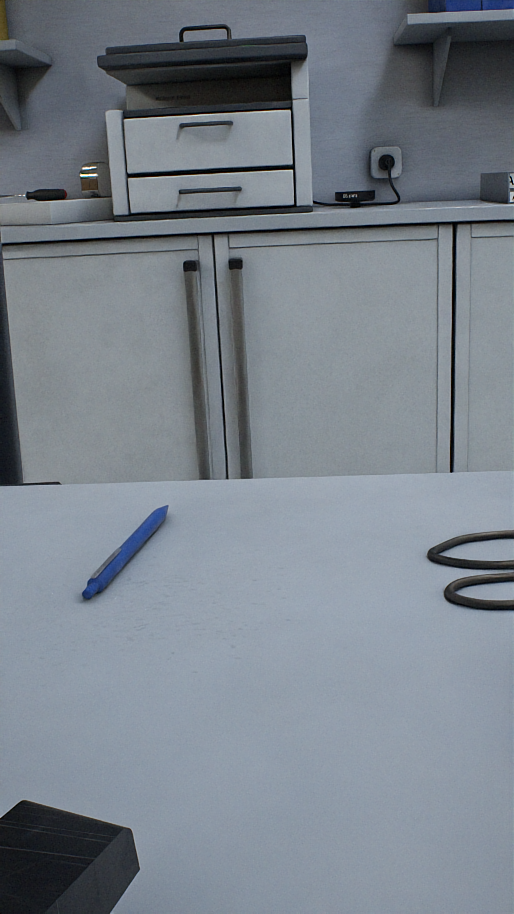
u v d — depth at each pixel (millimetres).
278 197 1861
